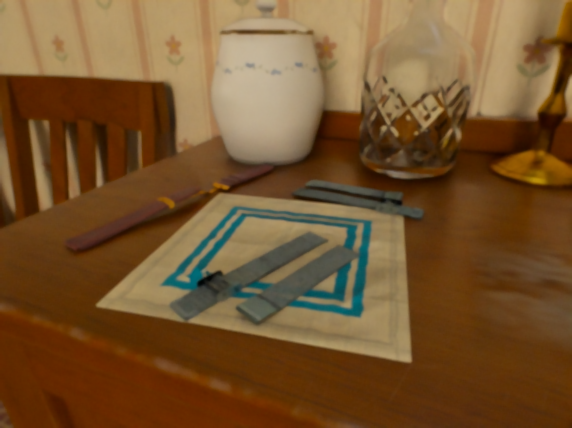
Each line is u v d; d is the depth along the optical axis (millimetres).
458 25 468
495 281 229
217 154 472
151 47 639
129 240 274
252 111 386
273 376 165
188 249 261
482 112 497
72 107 711
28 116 745
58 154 746
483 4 450
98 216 310
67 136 801
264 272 231
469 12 459
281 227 290
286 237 276
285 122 395
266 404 155
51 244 268
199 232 283
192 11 587
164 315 199
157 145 640
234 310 203
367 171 414
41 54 734
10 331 213
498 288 223
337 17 515
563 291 220
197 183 379
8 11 721
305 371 167
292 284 220
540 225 297
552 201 340
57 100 713
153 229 289
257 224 295
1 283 226
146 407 220
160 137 644
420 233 284
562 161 389
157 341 183
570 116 464
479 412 149
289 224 295
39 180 896
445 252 259
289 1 529
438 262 248
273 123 392
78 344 190
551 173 374
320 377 164
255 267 236
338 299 211
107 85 656
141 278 229
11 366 268
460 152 482
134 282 226
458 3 459
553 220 305
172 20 605
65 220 303
